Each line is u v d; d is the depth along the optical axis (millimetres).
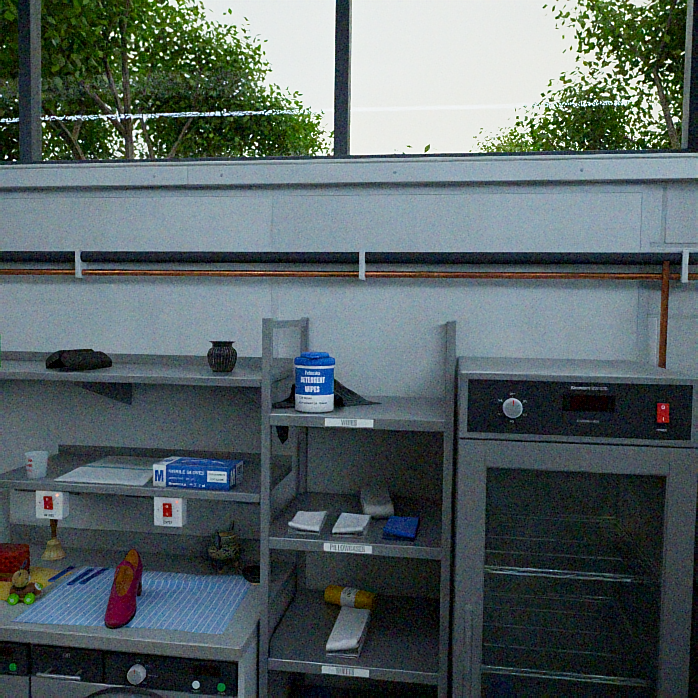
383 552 1830
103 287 2444
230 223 2364
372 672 1851
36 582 2087
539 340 2233
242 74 14982
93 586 2142
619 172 2132
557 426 1625
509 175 2180
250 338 2374
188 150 15613
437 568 2319
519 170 2175
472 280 2255
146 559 2385
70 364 2093
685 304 2172
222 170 2316
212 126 14560
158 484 2048
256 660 1912
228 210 2363
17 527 2523
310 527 1897
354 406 2030
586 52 10265
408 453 2314
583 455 1621
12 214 2480
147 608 1990
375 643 1989
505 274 2192
